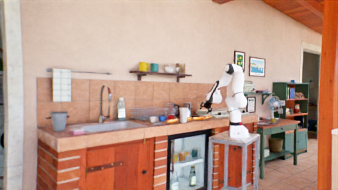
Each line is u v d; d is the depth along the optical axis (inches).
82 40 92.48
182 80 122.51
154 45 111.45
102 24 96.78
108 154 77.98
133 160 83.47
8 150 80.65
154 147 88.25
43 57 85.30
